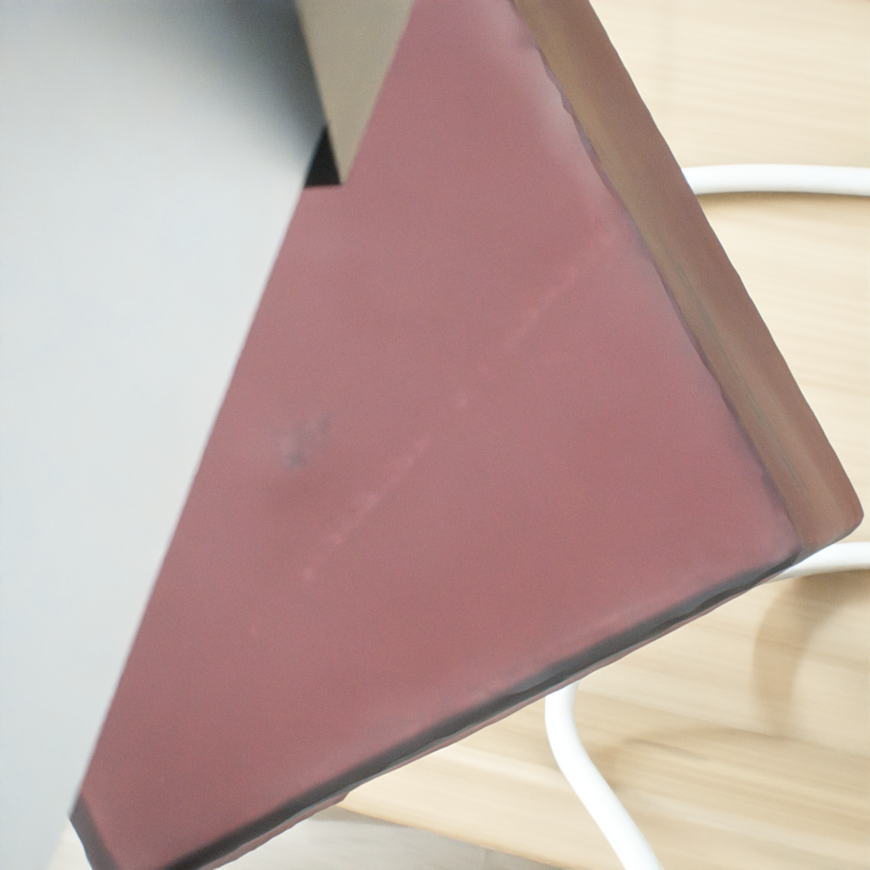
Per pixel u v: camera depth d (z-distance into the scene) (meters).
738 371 0.145
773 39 0.297
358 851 0.402
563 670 0.133
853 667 0.300
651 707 0.310
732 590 0.131
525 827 0.269
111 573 0.055
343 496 0.136
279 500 0.137
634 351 0.132
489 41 0.134
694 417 0.132
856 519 0.167
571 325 0.133
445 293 0.135
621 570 0.133
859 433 0.297
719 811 0.263
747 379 0.148
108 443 0.052
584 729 0.290
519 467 0.134
